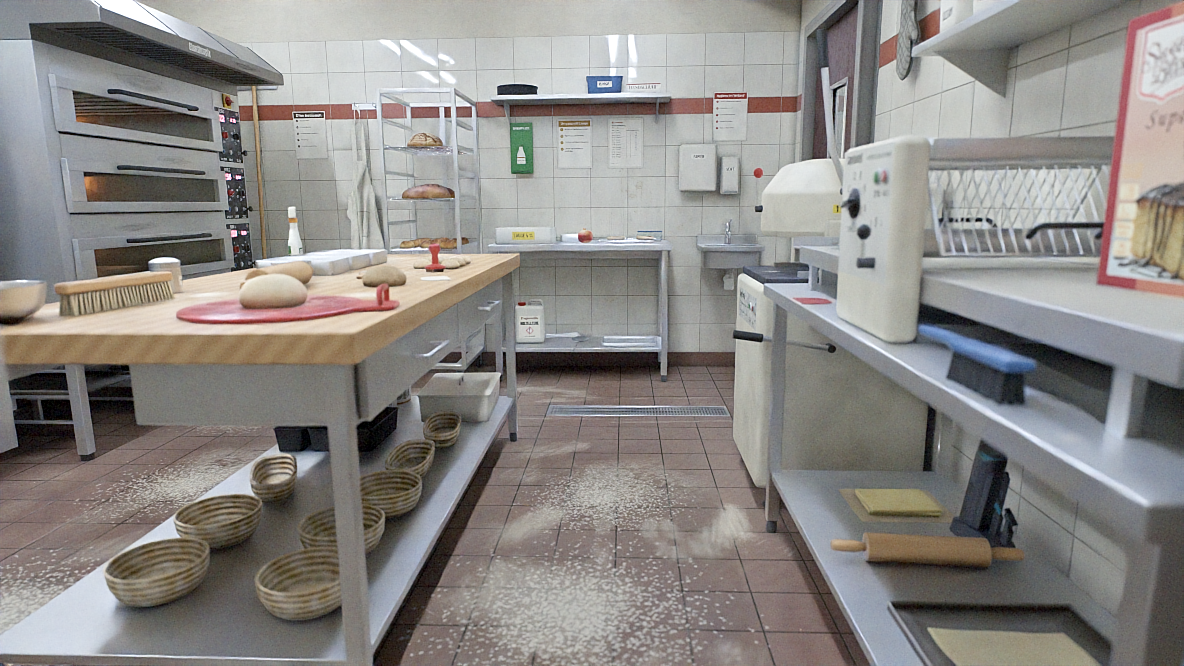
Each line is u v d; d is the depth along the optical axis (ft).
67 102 10.115
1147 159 3.573
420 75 15.776
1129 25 3.687
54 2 9.516
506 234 14.797
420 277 7.553
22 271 10.229
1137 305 3.162
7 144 9.900
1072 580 5.954
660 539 8.098
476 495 9.372
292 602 5.135
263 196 16.441
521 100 15.124
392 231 16.447
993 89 6.999
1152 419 2.898
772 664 5.890
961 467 7.914
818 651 6.054
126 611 5.431
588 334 16.669
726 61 15.412
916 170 4.244
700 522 8.519
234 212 14.637
